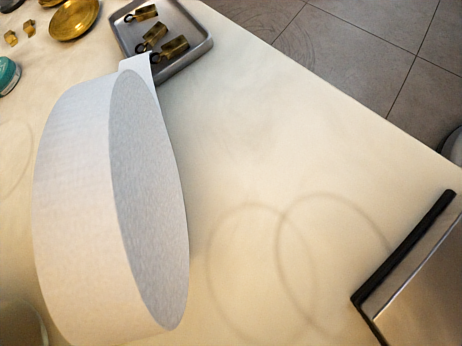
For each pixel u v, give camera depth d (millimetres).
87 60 294
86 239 67
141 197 93
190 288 125
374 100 858
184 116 211
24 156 220
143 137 128
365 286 103
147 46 278
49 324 126
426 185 125
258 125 187
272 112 191
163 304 73
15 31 389
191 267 133
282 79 209
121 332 63
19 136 239
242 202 152
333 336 96
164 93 233
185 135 198
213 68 238
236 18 1383
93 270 64
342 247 119
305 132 172
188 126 203
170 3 319
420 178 129
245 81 218
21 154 223
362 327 95
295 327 102
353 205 132
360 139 156
